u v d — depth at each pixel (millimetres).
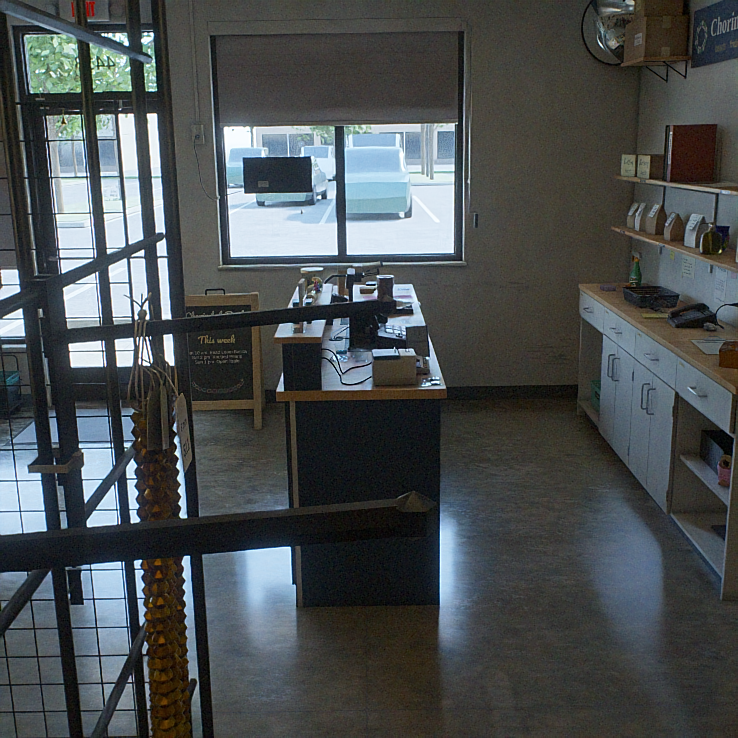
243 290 6354
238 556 4119
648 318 4760
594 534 4284
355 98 6081
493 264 6314
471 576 3892
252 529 112
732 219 4535
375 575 3623
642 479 4626
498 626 3487
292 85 6059
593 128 6092
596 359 6042
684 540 4204
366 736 2854
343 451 3494
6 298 233
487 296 6370
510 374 6509
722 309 4683
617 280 6344
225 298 5936
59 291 262
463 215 6246
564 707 2983
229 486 4967
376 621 3539
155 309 410
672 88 5385
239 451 5531
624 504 4630
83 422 6143
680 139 4644
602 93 6037
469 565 3993
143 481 259
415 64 6031
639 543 4181
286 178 6239
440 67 6036
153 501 259
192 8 5900
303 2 5893
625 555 4063
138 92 387
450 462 5279
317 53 6016
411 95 6077
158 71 385
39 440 267
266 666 3247
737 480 3528
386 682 3138
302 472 3515
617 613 3568
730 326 4526
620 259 6308
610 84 6023
